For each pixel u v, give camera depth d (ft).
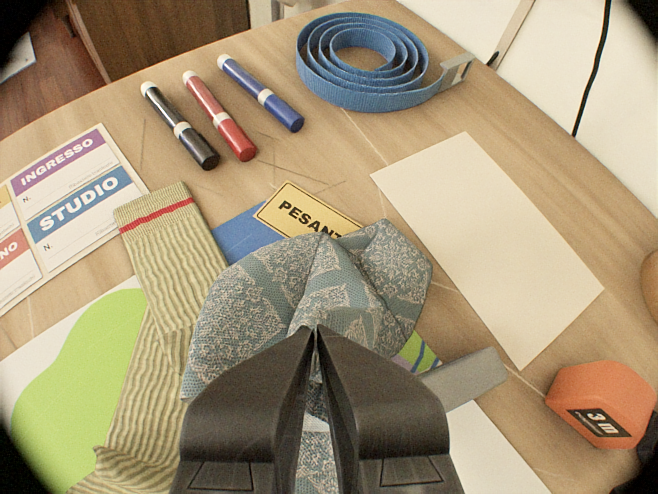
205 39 2.845
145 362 0.736
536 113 1.313
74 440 0.651
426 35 1.466
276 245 0.817
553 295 0.946
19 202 0.882
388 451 0.208
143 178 0.970
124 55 2.477
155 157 1.008
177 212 0.915
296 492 0.642
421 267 0.886
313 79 1.151
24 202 0.884
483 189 1.089
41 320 0.758
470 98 1.296
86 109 1.068
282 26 1.375
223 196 0.973
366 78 1.146
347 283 0.783
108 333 0.765
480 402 0.798
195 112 1.105
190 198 0.941
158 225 0.892
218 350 0.657
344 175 1.055
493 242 1.003
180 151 1.027
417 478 0.195
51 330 0.747
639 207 1.161
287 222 0.949
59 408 0.675
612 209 1.134
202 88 1.080
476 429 0.764
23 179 0.916
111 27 2.236
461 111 1.254
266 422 0.210
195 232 0.893
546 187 1.135
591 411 0.677
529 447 0.759
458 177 1.099
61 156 0.966
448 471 0.199
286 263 0.798
